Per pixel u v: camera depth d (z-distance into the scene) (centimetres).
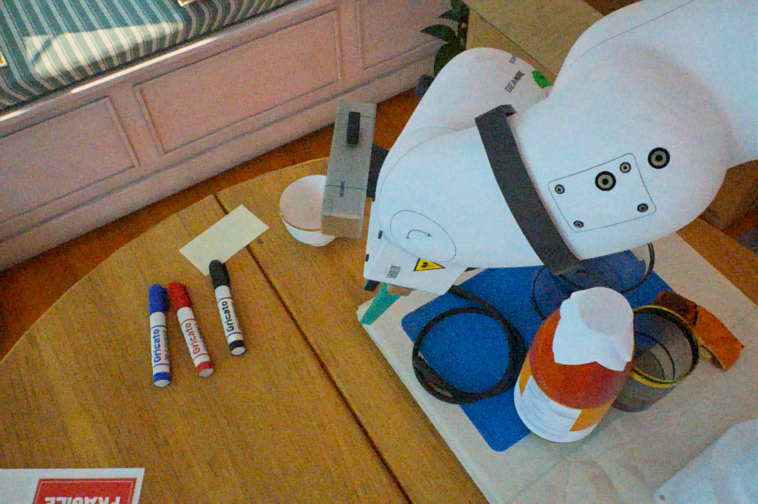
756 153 26.8
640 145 24.3
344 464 64.7
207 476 63.9
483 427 64.3
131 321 74.0
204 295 76.0
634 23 27.2
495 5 110.6
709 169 24.7
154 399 68.5
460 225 30.3
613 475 61.9
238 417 67.4
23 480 63.5
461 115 32.4
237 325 72.2
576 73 27.0
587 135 25.1
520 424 64.5
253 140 187.2
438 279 45.1
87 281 77.1
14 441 65.8
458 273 44.1
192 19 151.5
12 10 152.1
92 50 144.2
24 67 140.6
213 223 82.2
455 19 174.3
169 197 183.6
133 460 64.8
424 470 64.3
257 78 174.3
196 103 168.8
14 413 67.5
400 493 63.2
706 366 68.4
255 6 157.5
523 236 29.0
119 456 65.0
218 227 81.7
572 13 107.3
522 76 33.7
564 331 51.3
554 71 101.3
